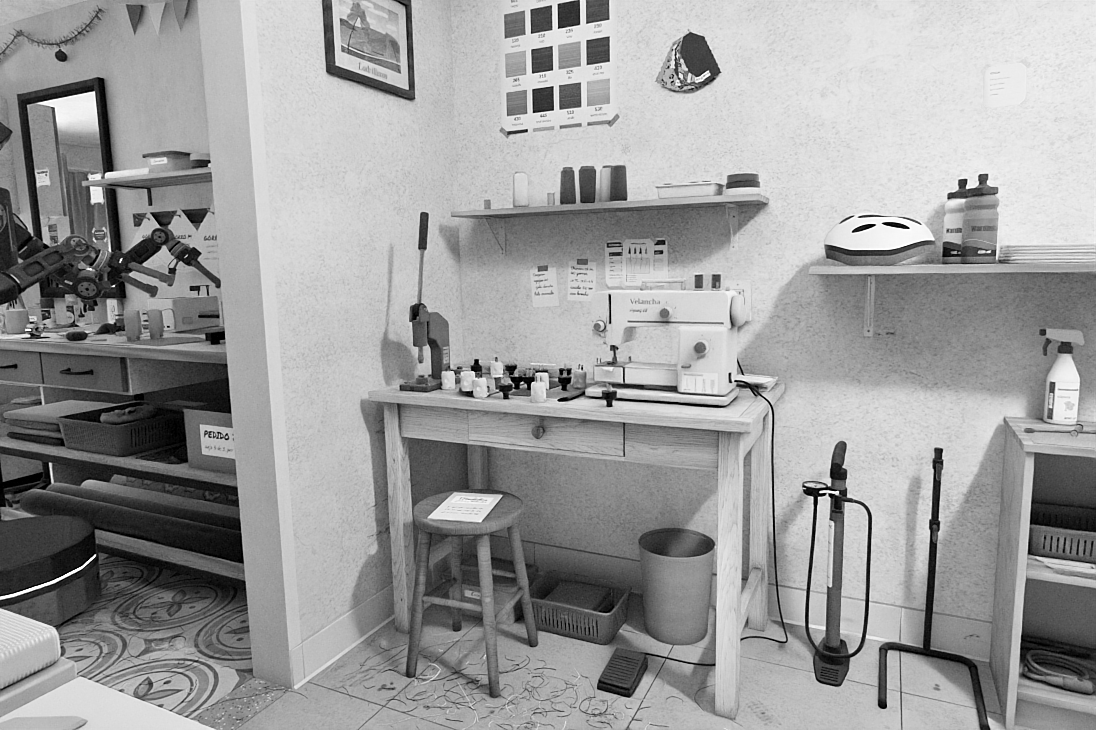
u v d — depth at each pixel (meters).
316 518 1.935
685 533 2.204
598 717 1.734
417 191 2.286
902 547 2.007
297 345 1.847
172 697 1.850
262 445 1.803
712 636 2.097
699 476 2.243
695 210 2.139
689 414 1.656
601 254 2.290
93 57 3.256
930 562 1.901
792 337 2.064
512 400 1.868
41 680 0.510
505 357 2.499
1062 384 1.715
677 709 1.759
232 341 1.801
